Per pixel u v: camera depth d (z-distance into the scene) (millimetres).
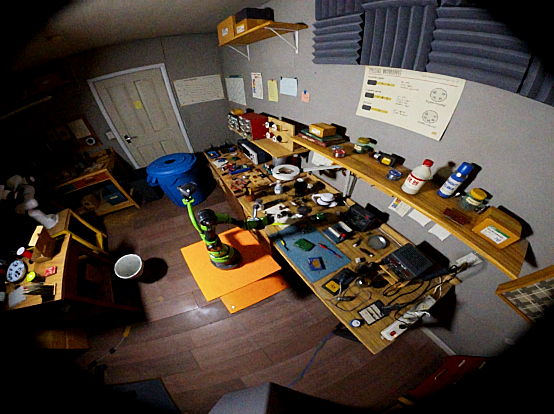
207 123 2464
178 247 1757
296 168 1050
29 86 899
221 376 742
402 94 586
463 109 428
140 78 1602
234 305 1258
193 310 1211
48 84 986
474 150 461
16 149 1224
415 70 465
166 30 1164
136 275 1182
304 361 854
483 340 461
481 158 450
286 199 1277
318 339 1002
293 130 1146
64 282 644
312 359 863
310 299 1300
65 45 715
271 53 1080
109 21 621
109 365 653
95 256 1099
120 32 892
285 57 999
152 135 2197
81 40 756
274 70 1173
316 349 931
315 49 761
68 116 1438
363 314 613
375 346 485
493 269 478
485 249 366
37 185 1325
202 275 931
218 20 1119
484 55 257
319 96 979
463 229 440
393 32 423
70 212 1345
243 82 1675
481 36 217
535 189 310
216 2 716
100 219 2066
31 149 1357
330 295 717
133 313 1117
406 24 365
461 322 620
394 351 823
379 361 776
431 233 747
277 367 820
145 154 2336
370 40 515
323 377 727
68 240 878
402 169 731
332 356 870
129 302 1199
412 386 525
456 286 658
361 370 737
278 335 1048
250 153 1647
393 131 719
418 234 820
